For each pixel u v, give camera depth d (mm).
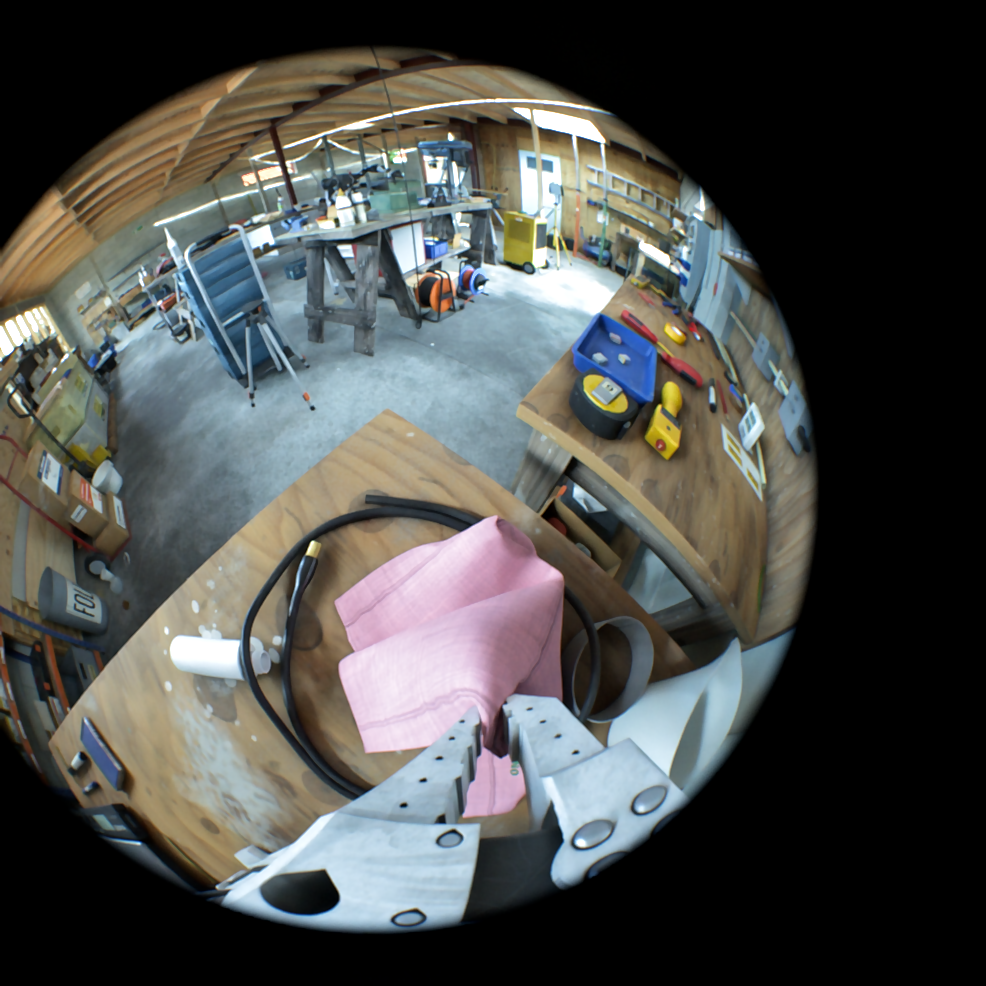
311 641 204
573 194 2220
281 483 1363
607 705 131
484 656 94
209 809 112
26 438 1021
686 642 220
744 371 233
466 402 1450
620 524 774
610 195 1633
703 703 57
